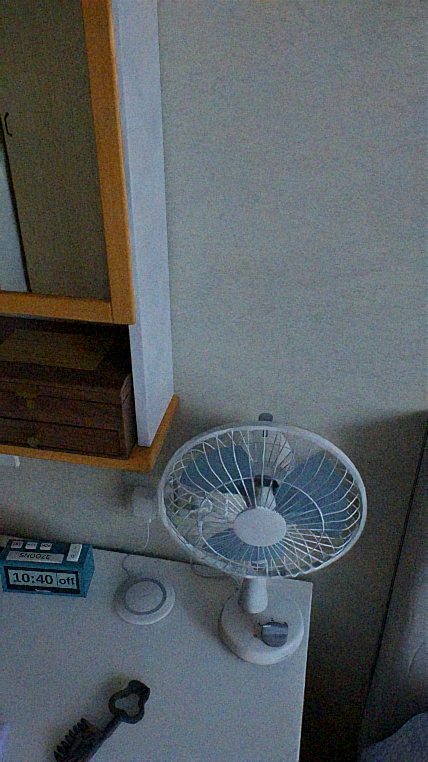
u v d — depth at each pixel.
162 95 0.706
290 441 0.930
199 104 0.704
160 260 0.771
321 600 1.103
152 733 0.848
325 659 1.188
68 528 1.129
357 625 1.120
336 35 0.644
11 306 0.716
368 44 0.643
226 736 0.845
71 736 0.841
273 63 0.668
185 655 0.943
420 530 0.838
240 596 0.972
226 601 0.990
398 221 0.731
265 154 0.719
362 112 0.677
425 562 0.851
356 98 0.671
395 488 0.940
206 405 0.925
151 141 0.685
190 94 0.700
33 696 0.891
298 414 0.902
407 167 0.698
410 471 0.918
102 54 0.555
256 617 0.961
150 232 0.717
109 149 0.599
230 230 0.775
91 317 0.703
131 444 0.802
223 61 0.676
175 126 0.722
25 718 0.865
